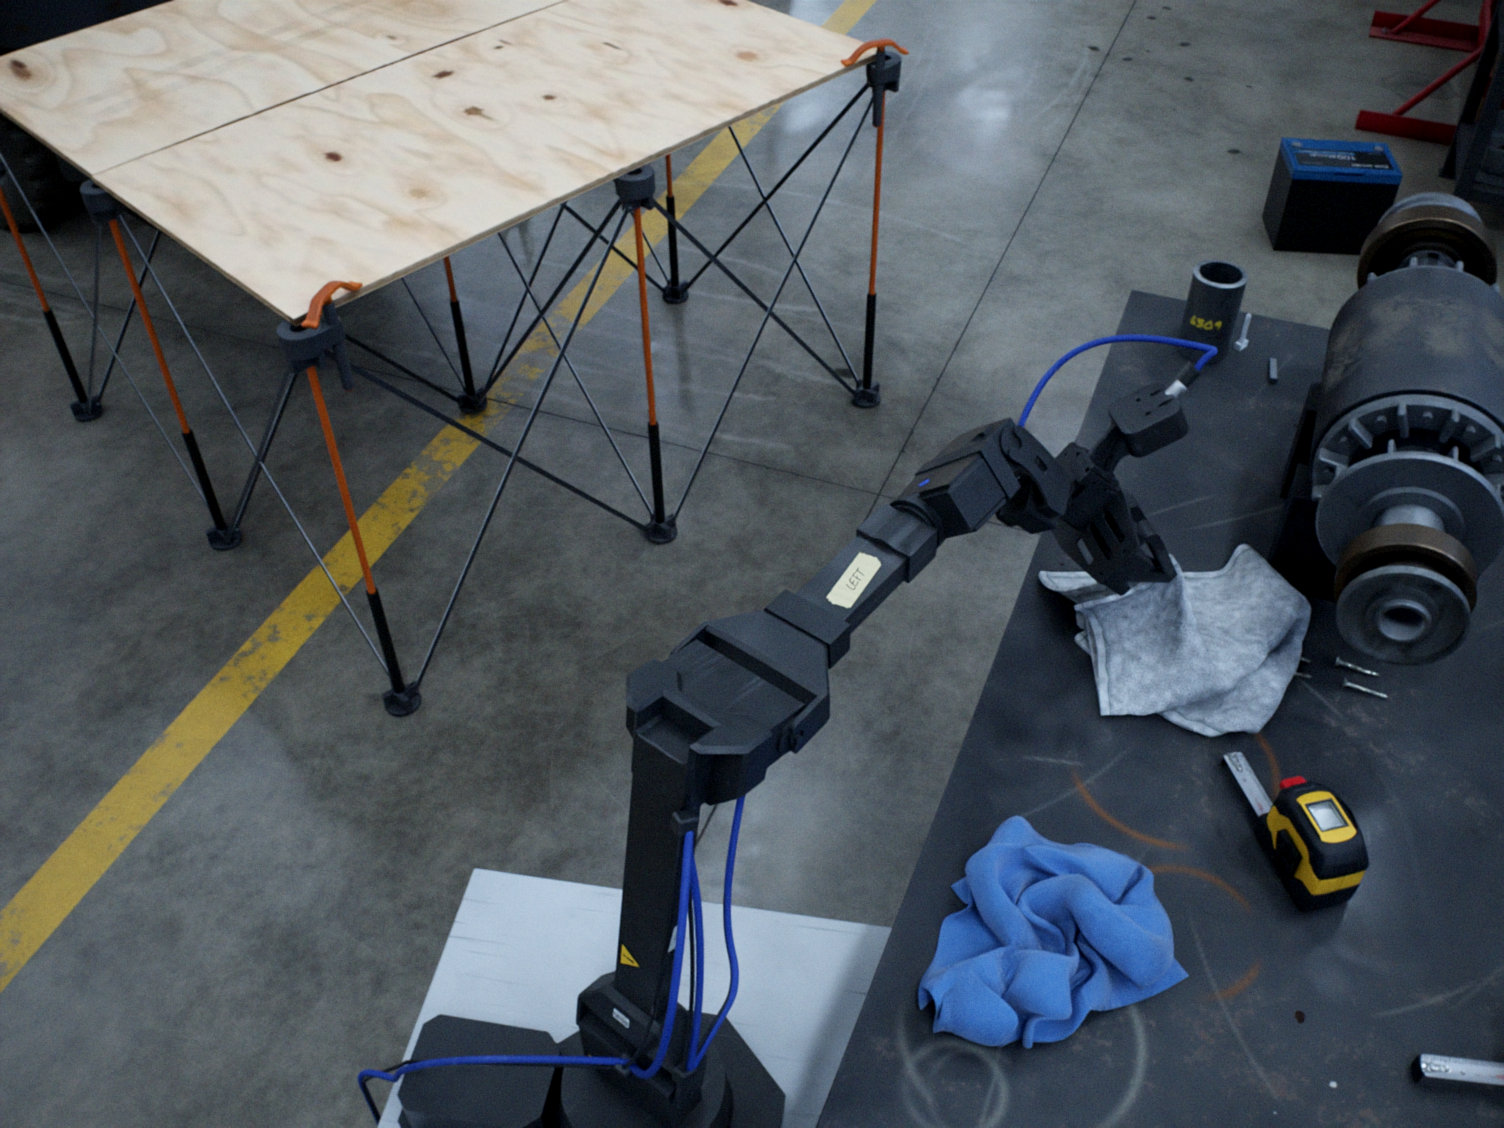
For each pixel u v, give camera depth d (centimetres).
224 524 262.2
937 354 308.9
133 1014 191.2
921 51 434.1
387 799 218.9
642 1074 88.8
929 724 229.2
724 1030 112.6
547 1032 107.8
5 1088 182.9
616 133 220.5
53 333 281.3
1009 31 445.7
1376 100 406.1
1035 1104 90.4
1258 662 114.7
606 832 213.8
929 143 386.2
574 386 301.5
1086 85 414.3
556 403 296.9
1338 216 332.7
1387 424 109.2
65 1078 184.0
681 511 270.0
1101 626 117.4
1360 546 101.5
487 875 125.1
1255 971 97.4
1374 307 119.8
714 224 353.4
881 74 241.4
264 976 195.6
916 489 96.9
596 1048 99.4
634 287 331.3
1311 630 122.3
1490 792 108.7
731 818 215.5
